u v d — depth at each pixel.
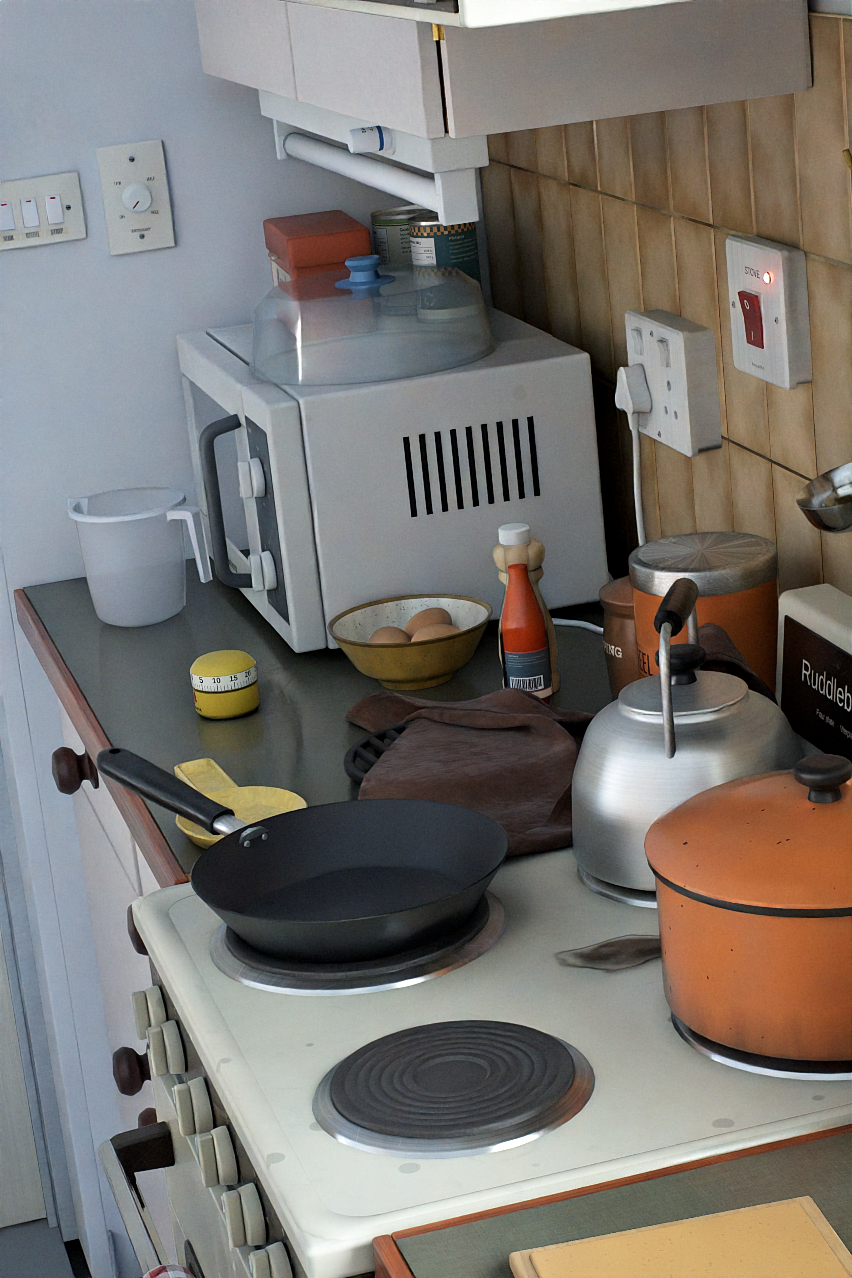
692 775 1.963
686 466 2.569
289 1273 1.676
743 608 2.233
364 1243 1.571
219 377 2.758
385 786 2.239
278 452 2.567
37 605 2.958
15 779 3.098
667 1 1.425
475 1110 1.683
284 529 2.589
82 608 2.927
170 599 2.926
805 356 2.227
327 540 2.603
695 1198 1.566
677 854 1.737
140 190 2.933
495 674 2.555
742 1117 1.663
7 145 2.907
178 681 2.636
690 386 2.439
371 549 2.618
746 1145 1.629
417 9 1.481
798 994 1.682
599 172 2.668
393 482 2.606
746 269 2.266
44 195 2.924
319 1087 1.753
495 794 2.219
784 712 2.204
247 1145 1.719
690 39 2.087
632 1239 1.501
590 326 2.775
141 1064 2.740
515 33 2.047
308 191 3.012
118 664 2.712
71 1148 3.265
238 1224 1.766
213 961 1.976
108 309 2.984
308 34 2.381
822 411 2.227
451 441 2.611
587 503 2.669
